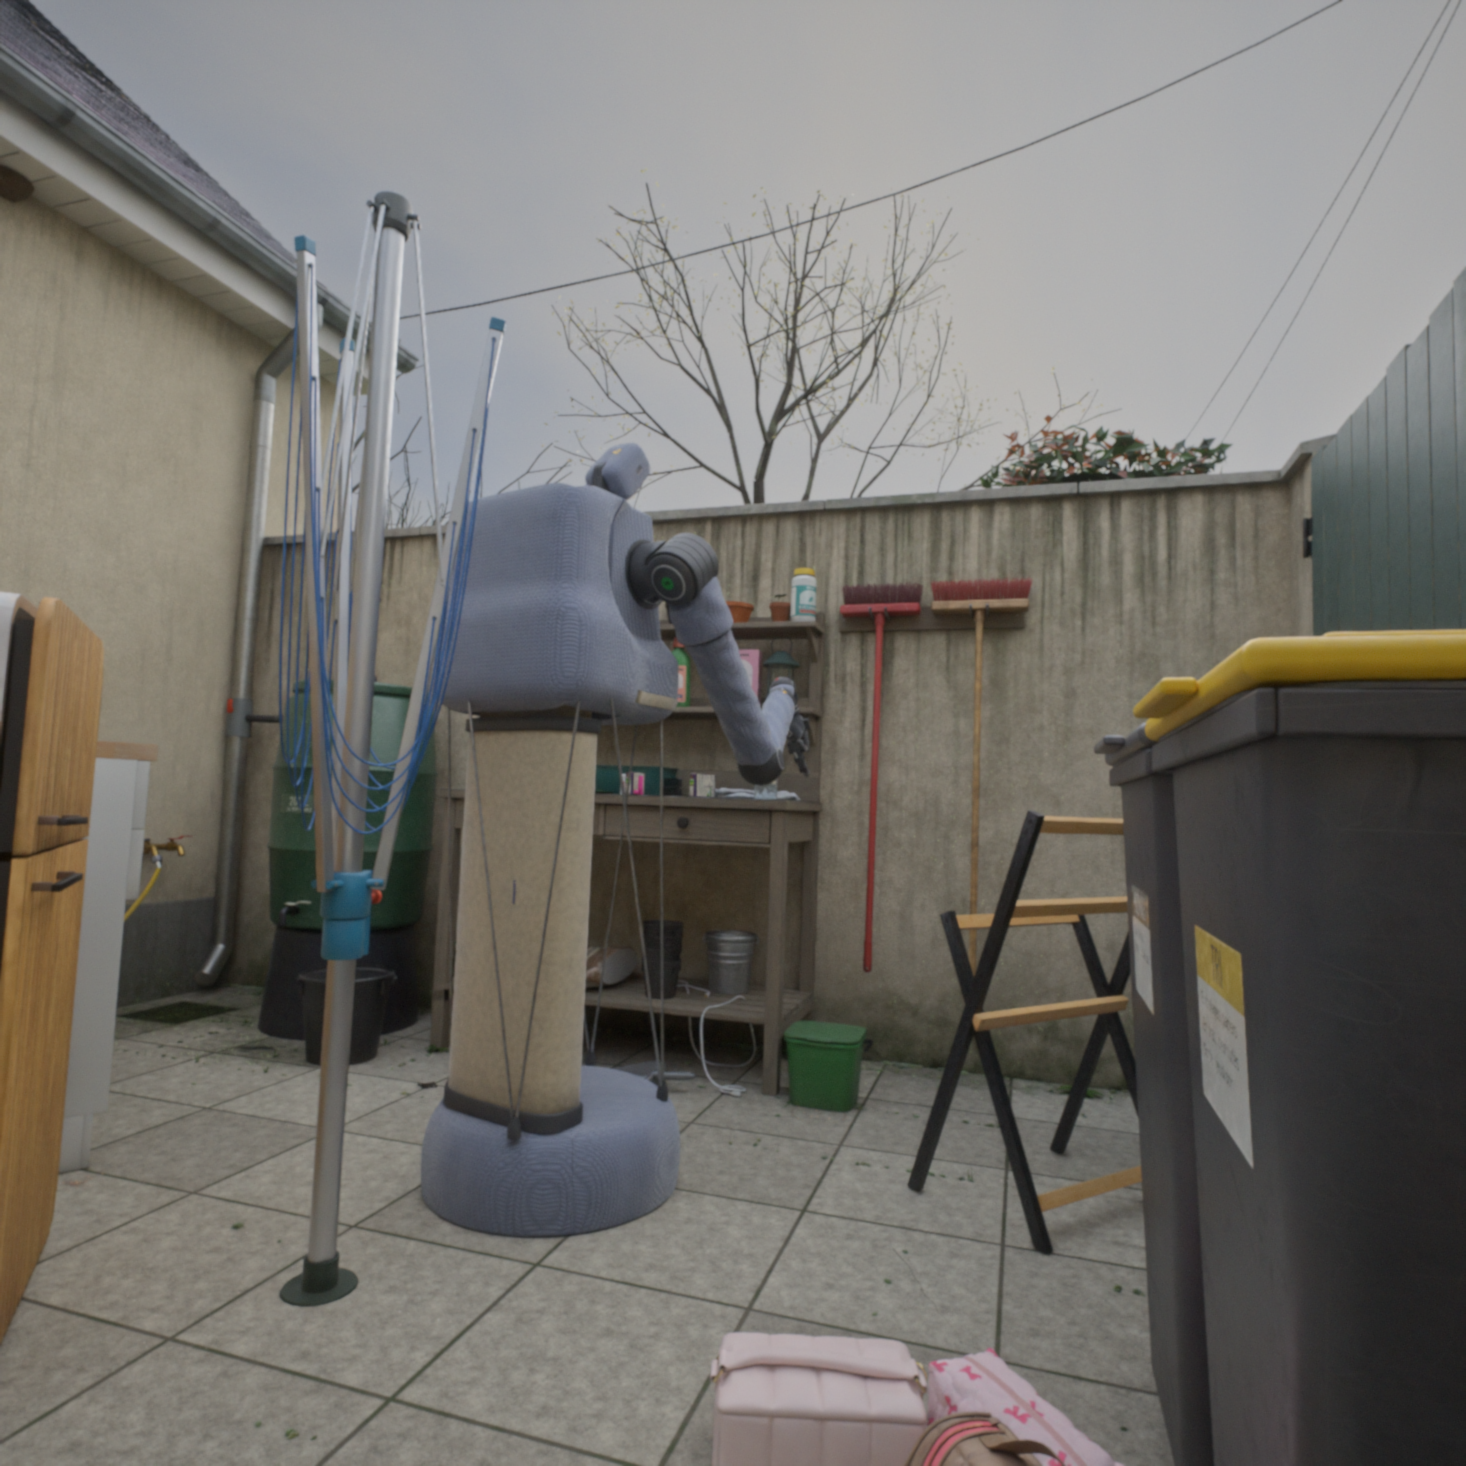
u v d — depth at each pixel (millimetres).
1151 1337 1390
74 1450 1151
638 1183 1844
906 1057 3034
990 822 3017
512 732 1914
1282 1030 609
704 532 3407
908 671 3138
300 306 1485
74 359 3237
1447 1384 548
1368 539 2121
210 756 3797
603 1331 1450
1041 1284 1646
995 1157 2247
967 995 1965
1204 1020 863
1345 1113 573
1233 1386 795
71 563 3236
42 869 1356
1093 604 2977
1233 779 708
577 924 1862
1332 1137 577
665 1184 1922
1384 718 559
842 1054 2538
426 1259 1655
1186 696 746
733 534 3372
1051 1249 1760
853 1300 1569
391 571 3814
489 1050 1873
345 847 1583
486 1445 1186
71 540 3235
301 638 3925
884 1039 3060
